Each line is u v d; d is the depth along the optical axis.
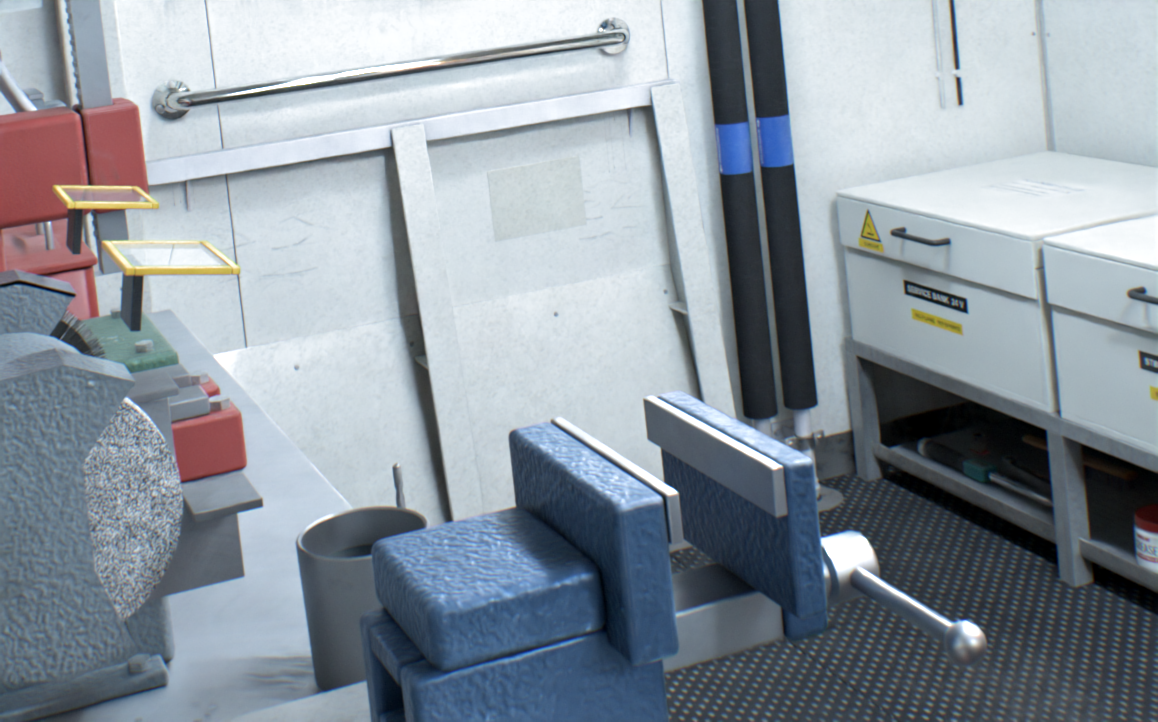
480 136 3.337
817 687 2.715
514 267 3.368
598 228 3.430
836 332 3.627
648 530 0.713
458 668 0.706
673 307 3.435
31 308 1.199
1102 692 2.600
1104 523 3.080
